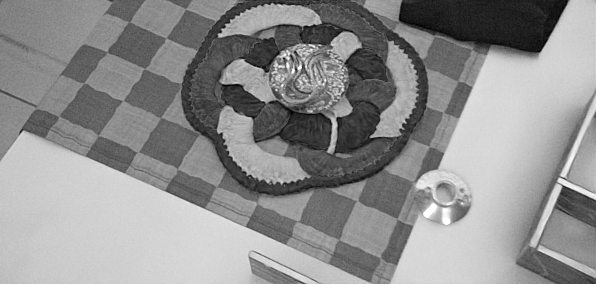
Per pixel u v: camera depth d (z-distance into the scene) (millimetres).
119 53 653
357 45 656
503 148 629
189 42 664
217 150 609
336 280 573
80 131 619
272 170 605
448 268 580
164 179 604
